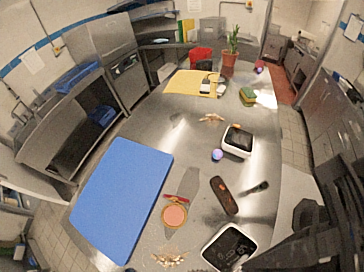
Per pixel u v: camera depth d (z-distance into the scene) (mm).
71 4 733
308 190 381
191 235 276
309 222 264
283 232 318
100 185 369
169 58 2011
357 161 386
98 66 1149
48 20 625
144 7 1299
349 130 505
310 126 1151
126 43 1202
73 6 774
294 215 337
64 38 907
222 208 307
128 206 324
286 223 335
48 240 838
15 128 750
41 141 773
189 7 1155
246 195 316
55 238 873
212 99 572
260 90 586
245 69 741
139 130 510
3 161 467
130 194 345
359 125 391
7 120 639
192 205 323
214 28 892
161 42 1400
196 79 695
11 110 641
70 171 1216
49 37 754
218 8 1045
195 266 225
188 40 1244
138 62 1612
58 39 880
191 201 329
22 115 809
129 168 396
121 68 1379
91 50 988
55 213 1074
